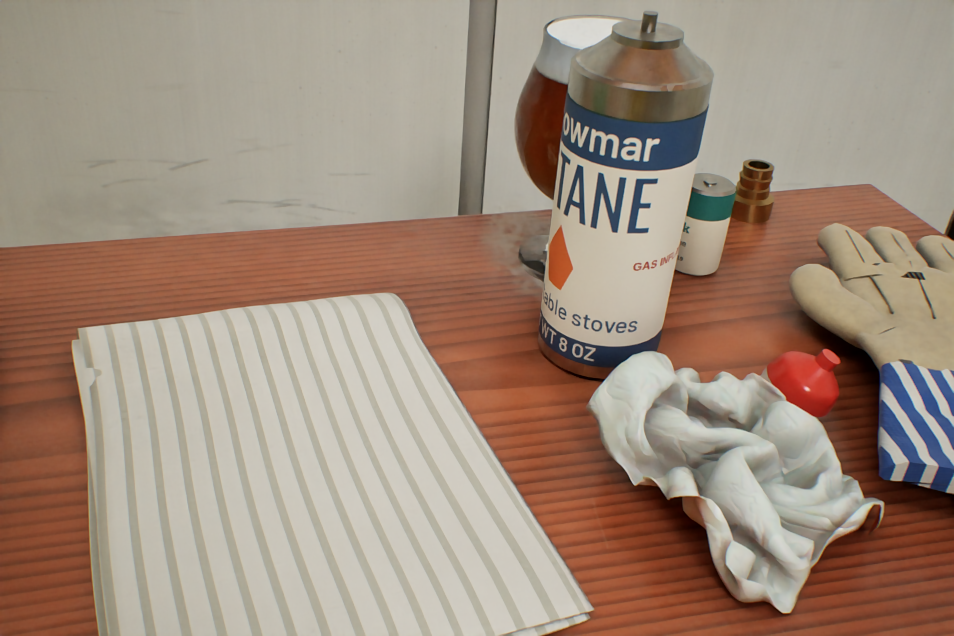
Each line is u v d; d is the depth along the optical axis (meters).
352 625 0.365
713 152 1.150
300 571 0.388
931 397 0.468
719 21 1.064
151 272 0.588
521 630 0.372
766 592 0.384
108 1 1.028
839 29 1.075
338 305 0.536
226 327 0.510
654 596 0.395
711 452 0.431
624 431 0.424
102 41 1.051
